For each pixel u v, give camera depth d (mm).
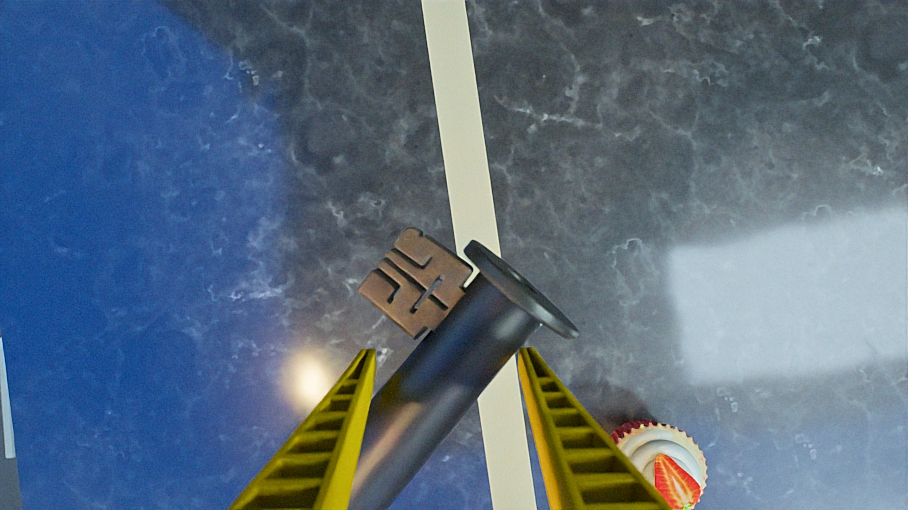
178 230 461
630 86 449
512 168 452
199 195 461
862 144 443
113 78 463
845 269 444
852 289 443
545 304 148
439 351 151
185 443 461
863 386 443
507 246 452
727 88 447
